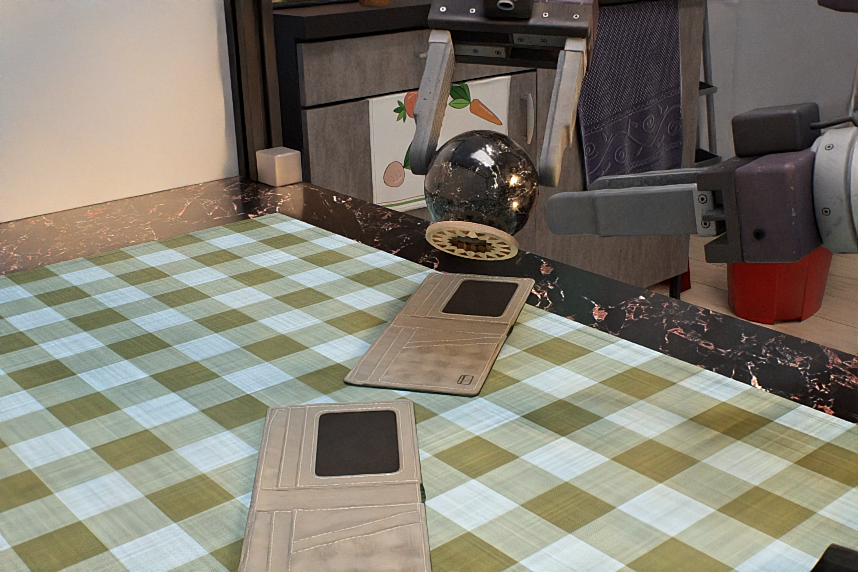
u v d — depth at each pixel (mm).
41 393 681
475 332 754
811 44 3500
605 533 515
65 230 1036
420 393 668
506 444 602
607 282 858
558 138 670
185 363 721
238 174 1231
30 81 1050
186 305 827
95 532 526
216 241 985
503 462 583
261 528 521
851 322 2716
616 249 2572
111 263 931
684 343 736
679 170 608
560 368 698
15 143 1055
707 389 663
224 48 1179
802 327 2692
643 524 522
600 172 2445
